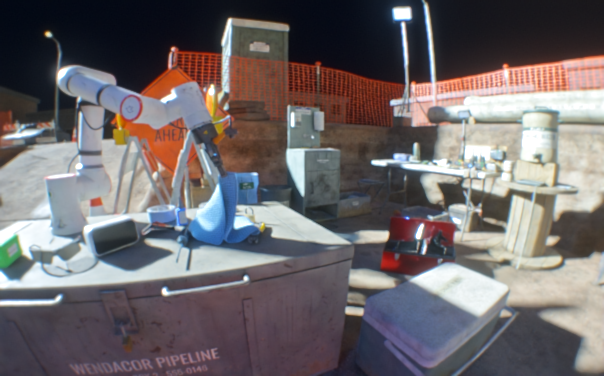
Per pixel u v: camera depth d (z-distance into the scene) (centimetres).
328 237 73.2
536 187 133.6
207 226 74.8
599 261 121.0
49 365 36.5
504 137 248.1
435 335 58.6
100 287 41.6
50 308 37.0
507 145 245.1
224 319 55.0
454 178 307.9
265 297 58.6
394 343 66.3
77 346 39.9
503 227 225.1
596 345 56.6
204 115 66.5
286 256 60.6
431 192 333.6
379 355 72.8
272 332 61.5
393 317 70.0
